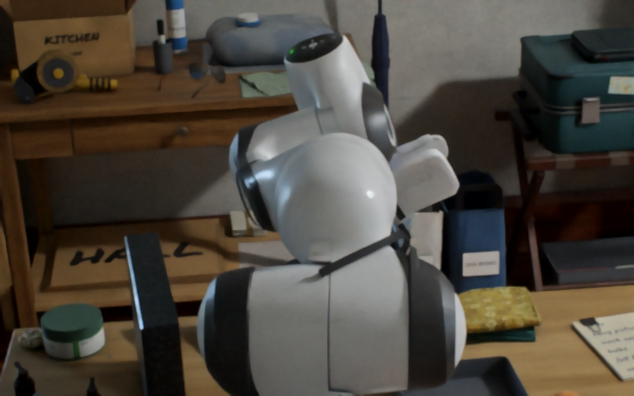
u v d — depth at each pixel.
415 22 3.816
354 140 1.169
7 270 3.649
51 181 3.921
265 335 1.025
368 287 1.035
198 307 3.807
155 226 3.862
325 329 1.020
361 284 1.037
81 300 3.487
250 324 1.028
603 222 4.102
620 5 3.846
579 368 1.995
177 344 1.714
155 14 3.745
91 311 2.111
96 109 3.238
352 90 1.407
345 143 1.148
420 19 3.814
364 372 1.028
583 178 4.058
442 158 1.568
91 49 3.448
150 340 1.704
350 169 1.088
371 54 3.844
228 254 3.718
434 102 3.919
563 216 4.083
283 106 3.303
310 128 1.389
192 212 3.998
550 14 3.840
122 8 3.405
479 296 2.156
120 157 3.908
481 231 3.575
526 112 3.486
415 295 1.030
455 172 4.015
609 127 3.400
